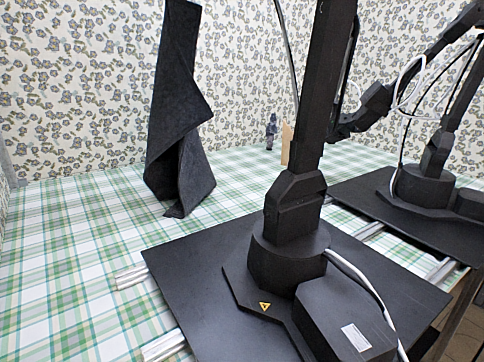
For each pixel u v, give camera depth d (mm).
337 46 298
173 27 546
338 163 1041
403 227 607
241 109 1108
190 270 456
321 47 287
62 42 704
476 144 943
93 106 797
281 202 362
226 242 529
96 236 569
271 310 381
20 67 674
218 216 661
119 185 786
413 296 428
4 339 362
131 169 896
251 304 389
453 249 542
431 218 637
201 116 574
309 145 346
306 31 1160
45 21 671
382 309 347
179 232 595
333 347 289
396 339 301
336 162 1051
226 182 839
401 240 607
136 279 456
